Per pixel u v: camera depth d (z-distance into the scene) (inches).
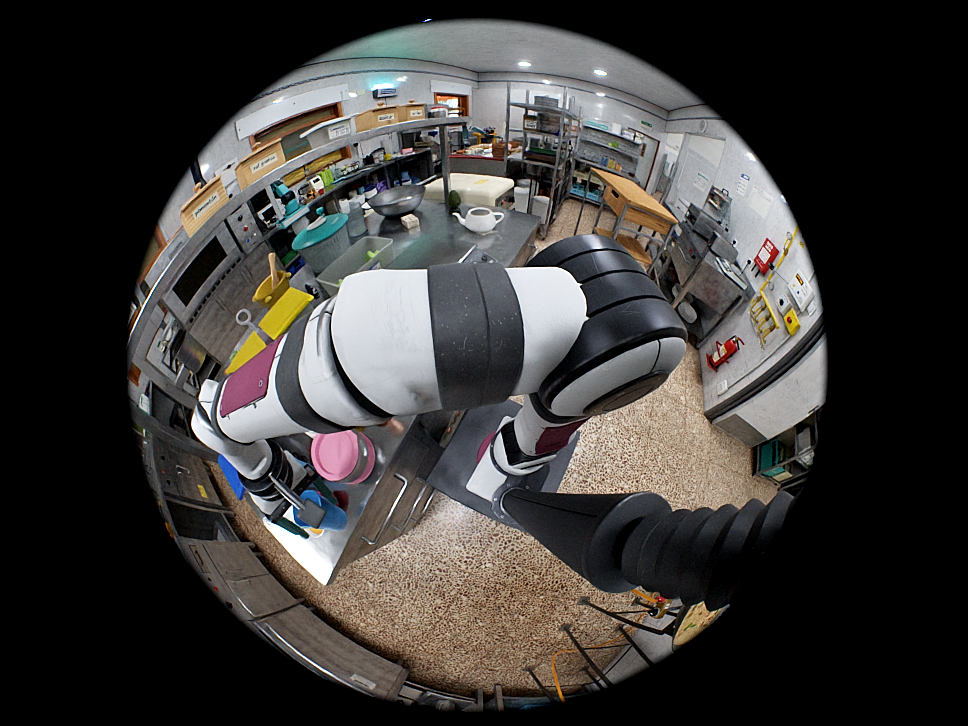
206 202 4.74
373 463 17.28
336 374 2.44
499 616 30.33
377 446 18.10
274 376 2.70
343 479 14.22
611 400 3.00
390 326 2.29
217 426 3.10
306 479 8.20
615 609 26.85
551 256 3.26
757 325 31.16
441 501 45.68
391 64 43.39
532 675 14.65
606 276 2.69
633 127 99.88
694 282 48.90
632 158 86.35
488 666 19.84
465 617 30.28
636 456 48.61
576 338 2.72
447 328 2.36
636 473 46.38
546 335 2.65
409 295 2.46
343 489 16.02
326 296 27.51
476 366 2.55
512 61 60.96
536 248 36.87
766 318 25.61
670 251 65.62
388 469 17.63
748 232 29.14
